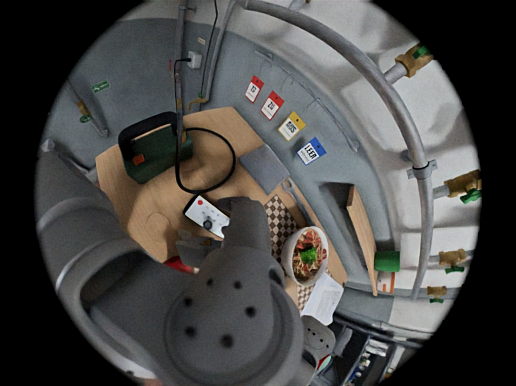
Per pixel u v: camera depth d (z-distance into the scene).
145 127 0.122
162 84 0.473
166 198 0.216
